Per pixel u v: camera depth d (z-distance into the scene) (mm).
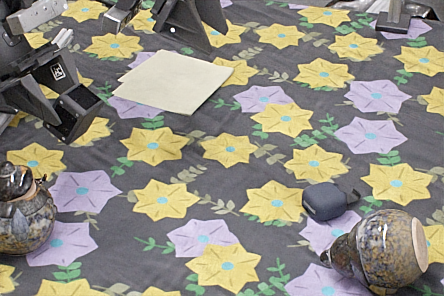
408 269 1412
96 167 1698
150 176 1680
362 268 1429
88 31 2049
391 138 1769
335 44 2017
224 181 1671
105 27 1579
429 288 1478
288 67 1948
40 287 1473
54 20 2083
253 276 1495
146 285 1478
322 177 1681
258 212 1610
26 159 1713
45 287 1473
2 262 1514
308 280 1489
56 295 1461
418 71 1941
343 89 1890
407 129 1791
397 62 1966
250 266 1512
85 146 1744
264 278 1492
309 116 1820
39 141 1754
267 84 1901
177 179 1674
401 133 1781
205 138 1765
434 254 1536
